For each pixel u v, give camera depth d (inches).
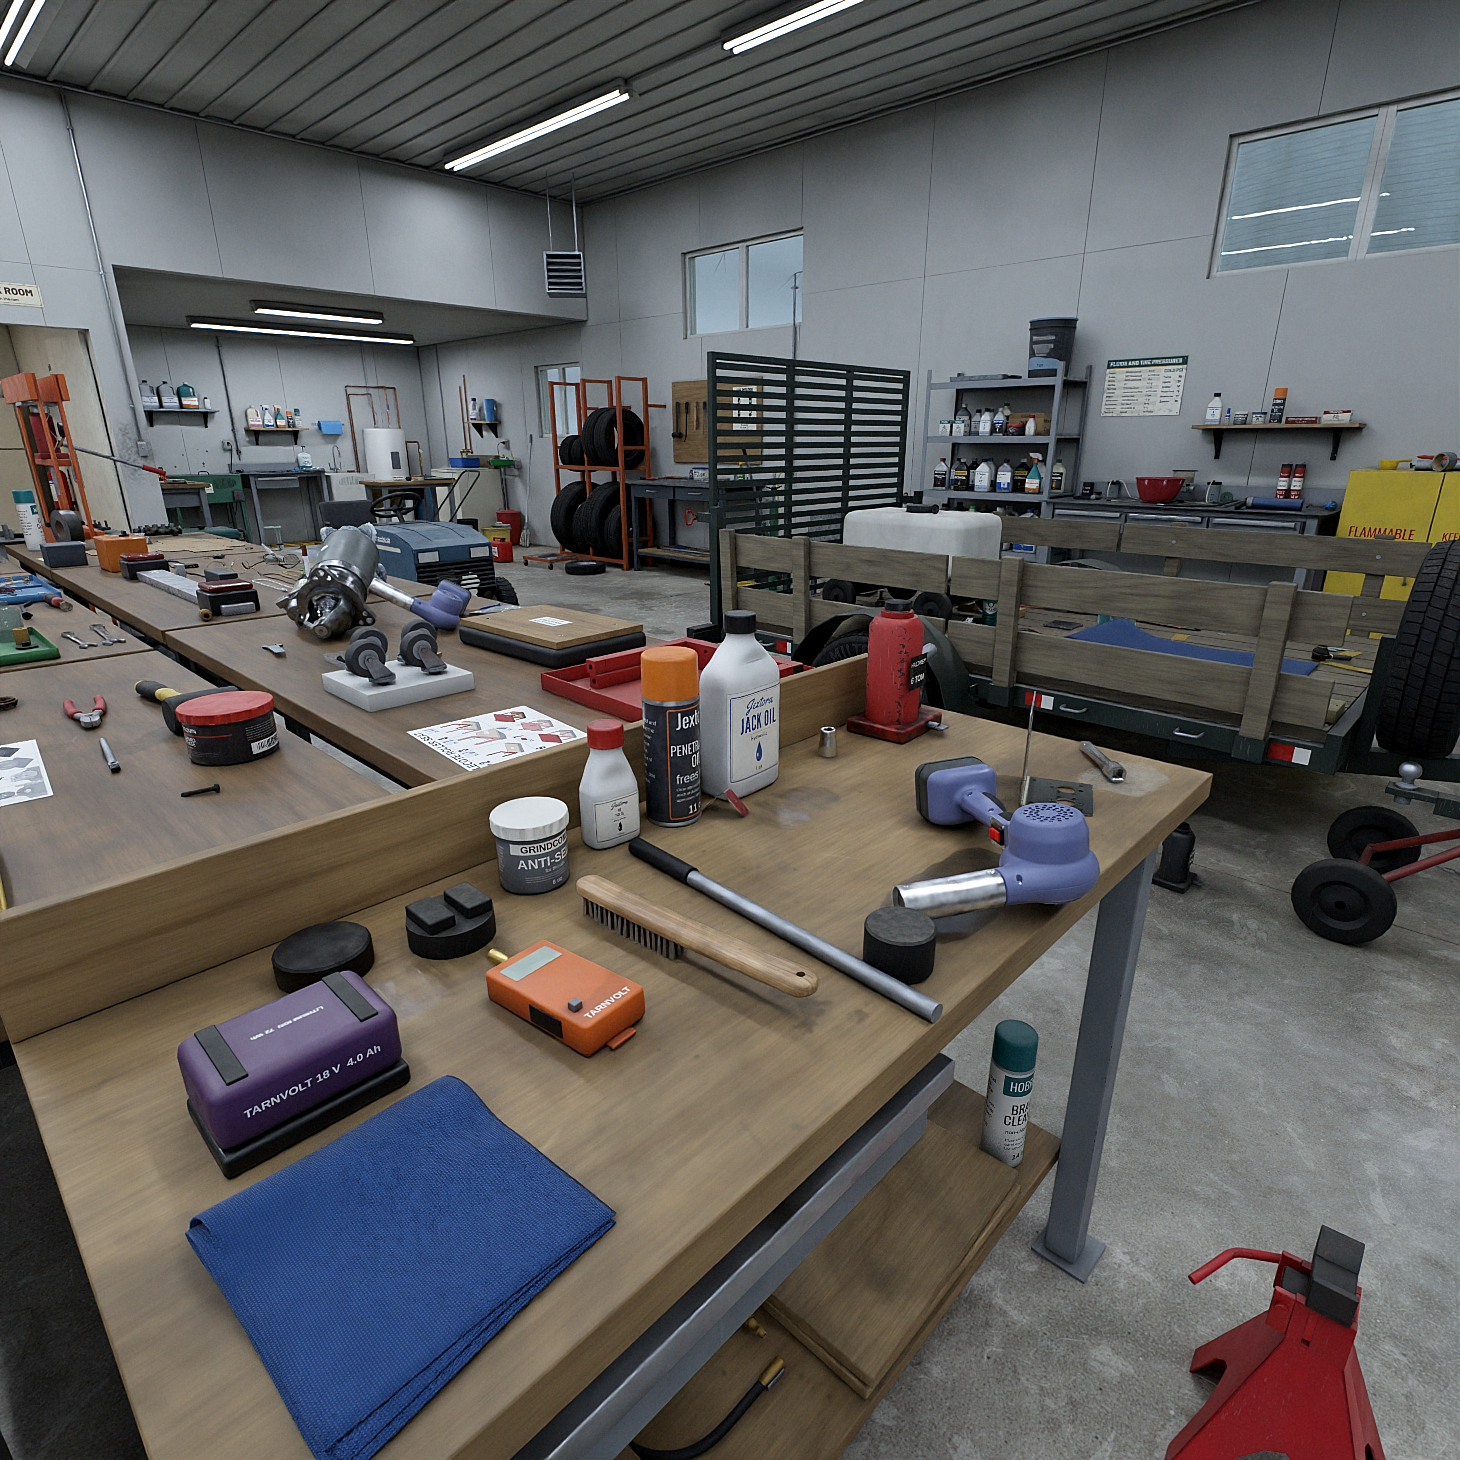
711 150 280.74
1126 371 218.22
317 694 58.21
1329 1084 69.45
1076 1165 51.97
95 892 25.15
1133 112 203.65
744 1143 21.06
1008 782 43.07
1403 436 183.52
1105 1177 60.75
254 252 266.12
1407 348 179.63
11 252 226.58
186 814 39.60
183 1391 15.59
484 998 26.54
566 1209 18.96
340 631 73.88
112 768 44.43
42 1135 21.37
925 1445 44.60
